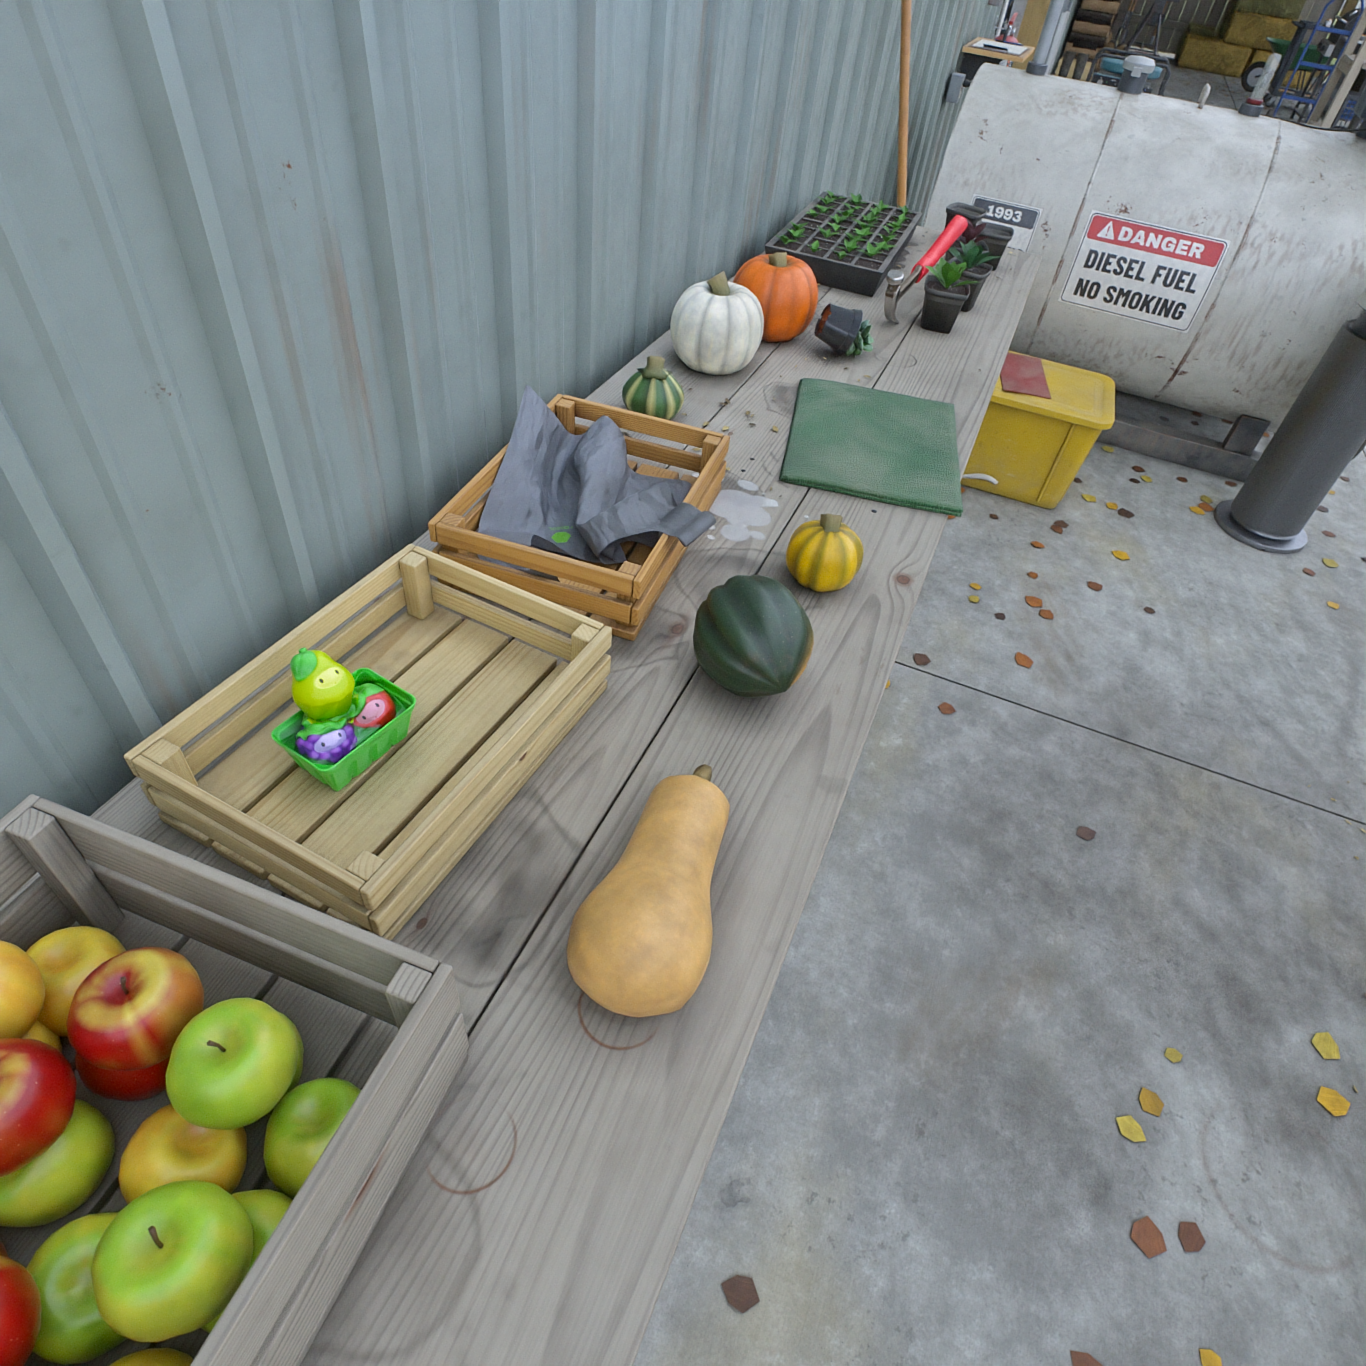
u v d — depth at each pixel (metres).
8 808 0.724
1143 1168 1.459
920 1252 1.336
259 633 0.935
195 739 0.832
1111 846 1.954
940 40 3.321
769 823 0.835
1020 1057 1.578
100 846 0.598
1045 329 3.142
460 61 0.924
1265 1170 1.478
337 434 0.946
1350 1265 1.385
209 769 0.809
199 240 0.696
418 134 0.899
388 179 0.860
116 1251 0.425
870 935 1.728
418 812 0.800
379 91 0.811
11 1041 0.499
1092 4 9.749
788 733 0.922
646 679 0.957
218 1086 0.491
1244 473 3.278
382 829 0.768
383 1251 0.554
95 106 0.601
